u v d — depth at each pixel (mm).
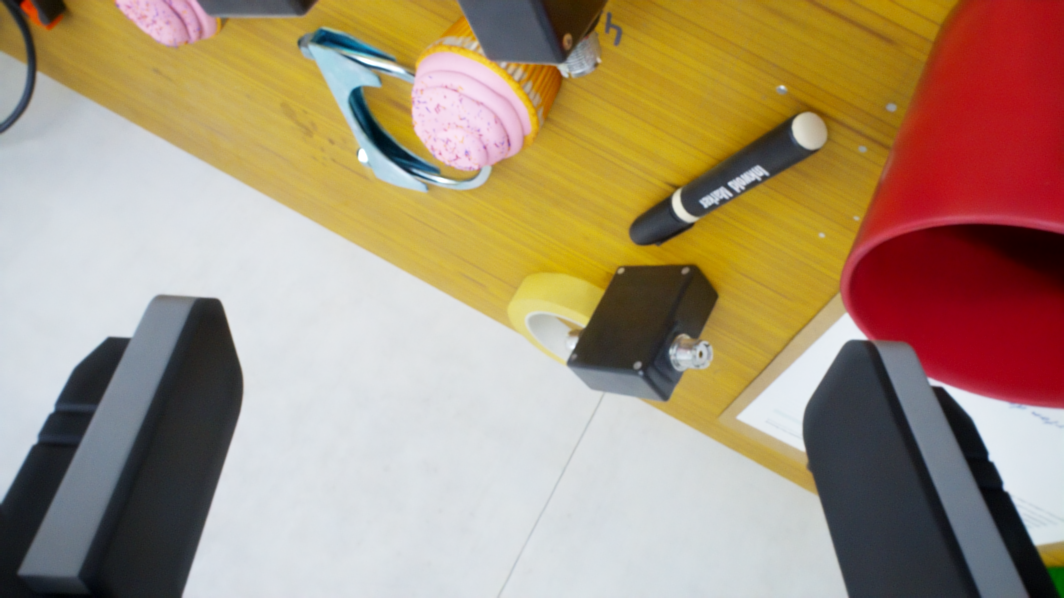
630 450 633
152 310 86
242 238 655
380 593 570
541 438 627
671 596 596
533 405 636
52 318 610
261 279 644
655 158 356
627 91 326
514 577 586
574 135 371
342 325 639
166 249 643
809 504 636
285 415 607
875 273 218
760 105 295
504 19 211
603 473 624
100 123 677
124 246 639
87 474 71
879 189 196
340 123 481
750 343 465
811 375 454
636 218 393
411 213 547
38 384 591
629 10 286
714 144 327
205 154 653
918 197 174
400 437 613
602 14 295
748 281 407
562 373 649
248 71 481
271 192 654
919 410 88
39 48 630
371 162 473
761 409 532
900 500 84
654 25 287
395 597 570
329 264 657
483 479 609
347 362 629
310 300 644
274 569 566
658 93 317
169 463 80
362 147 461
